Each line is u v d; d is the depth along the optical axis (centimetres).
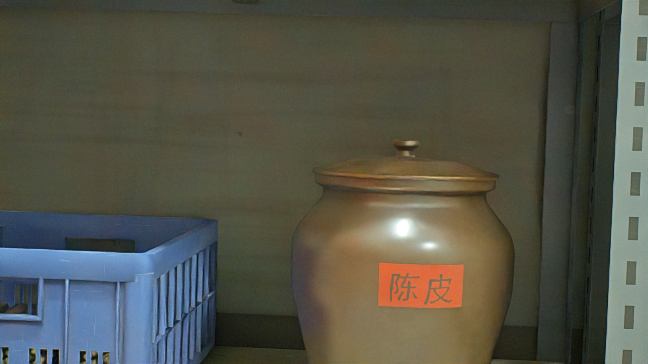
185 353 128.0
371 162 113.3
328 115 152.4
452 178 109.6
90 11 153.8
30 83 154.9
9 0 152.4
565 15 147.6
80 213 155.3
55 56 154.5
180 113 153.7
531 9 147.9
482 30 150.5
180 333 123.7
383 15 149.2
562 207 149.1
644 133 99.0
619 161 99.2
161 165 154.2
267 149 153.2
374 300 108.0
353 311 109.0
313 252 111.7
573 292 151.3
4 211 148.3
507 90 150.6
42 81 154.8
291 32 152.2
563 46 148.1
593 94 149.9
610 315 99.9
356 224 109.8
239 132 153.3
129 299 108.0
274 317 154.0
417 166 111.5
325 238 110.8
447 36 150.8
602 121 148.2
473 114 151.1
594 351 149.7
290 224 153.4
